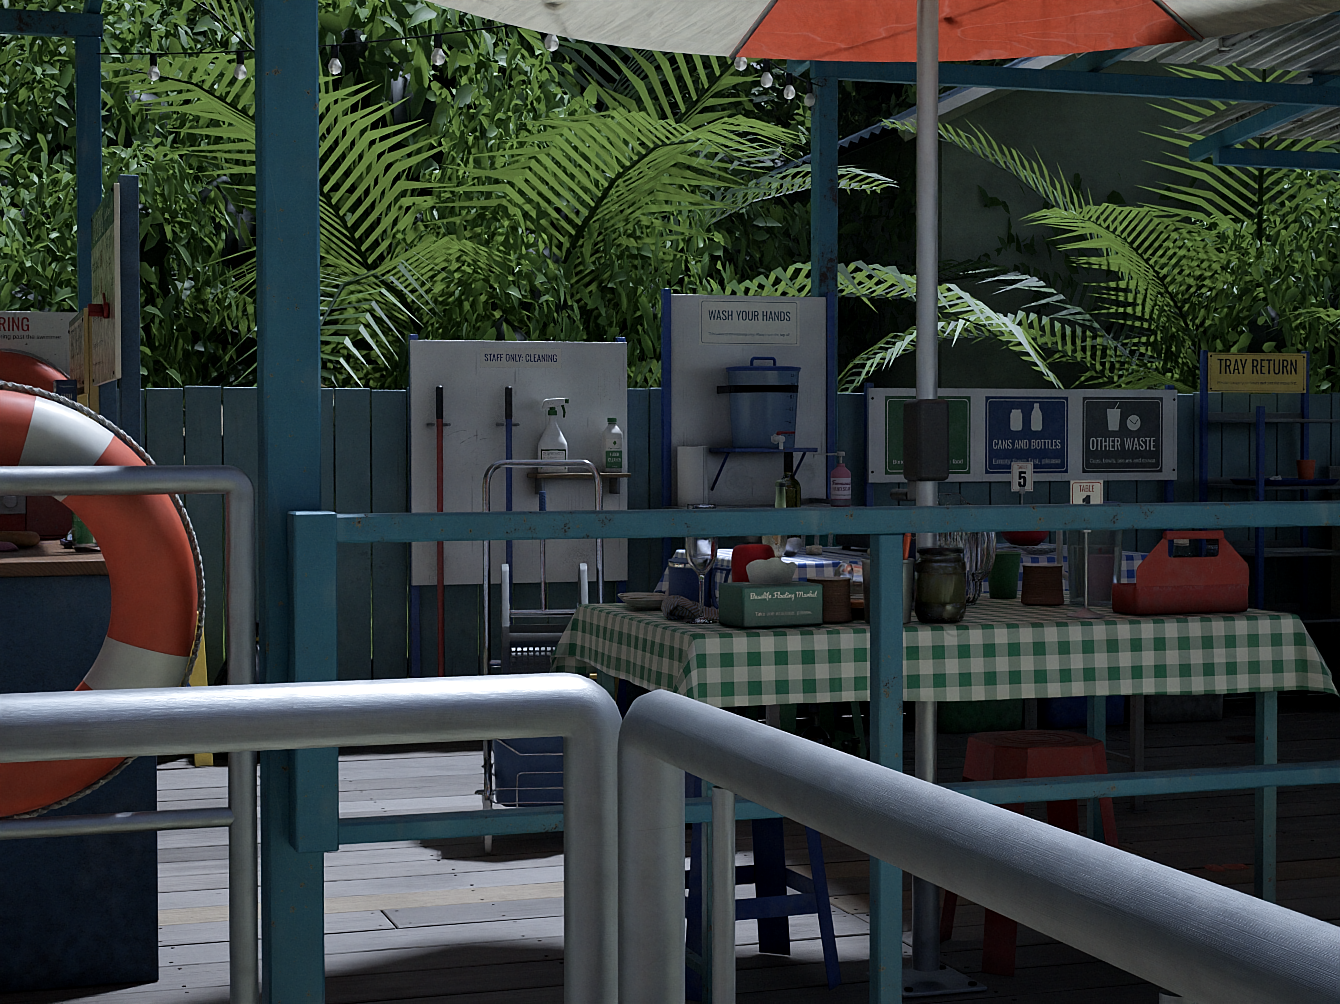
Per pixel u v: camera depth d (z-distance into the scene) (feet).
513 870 17.635
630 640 13.207
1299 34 28.355
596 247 43.996
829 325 26.662
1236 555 13.503
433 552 25.164
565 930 4.217
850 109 93.025
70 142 51.256
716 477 26.051
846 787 2.998
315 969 10.143
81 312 18.410
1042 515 11.049
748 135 91.659
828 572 19.107
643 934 3.942
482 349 25.277
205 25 53.094
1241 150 32.433
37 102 54.185
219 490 9.767
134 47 55.647
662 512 10.401
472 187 41.636
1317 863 17.867
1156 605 13.329
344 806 20.697
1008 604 14.218
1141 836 19.087
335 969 14.367
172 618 9.904
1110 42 16.558
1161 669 13.066
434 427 25.124
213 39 53.864
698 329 26.148
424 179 44.870
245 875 9.834
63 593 13.785
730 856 3.607
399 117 50.394
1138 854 18.265
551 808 10.351
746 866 14.657
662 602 13.200
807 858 18.096
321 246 49.044
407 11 48.811
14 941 13.751
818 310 26.638
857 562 19.211
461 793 21.432
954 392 27.228
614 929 4.197
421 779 22.303
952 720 25.577
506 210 42.622
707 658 12.140
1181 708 26.558
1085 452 27.843
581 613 14.234
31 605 13.724
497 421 25.361
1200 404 28.448
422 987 13.900
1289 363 28.774
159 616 9.872
